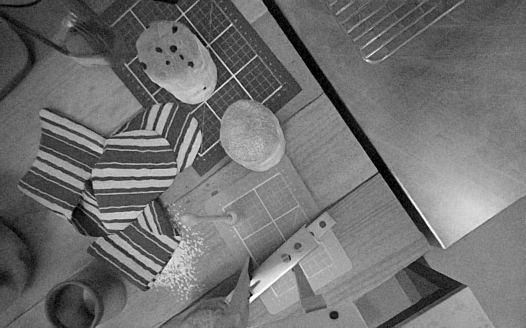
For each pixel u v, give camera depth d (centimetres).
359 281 29.0
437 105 27.7
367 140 28.9
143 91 28.0
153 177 27.9
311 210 28.4
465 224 28.4
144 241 28.6
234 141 23.5
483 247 117.7
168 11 27.4
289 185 28.3
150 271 28.8
